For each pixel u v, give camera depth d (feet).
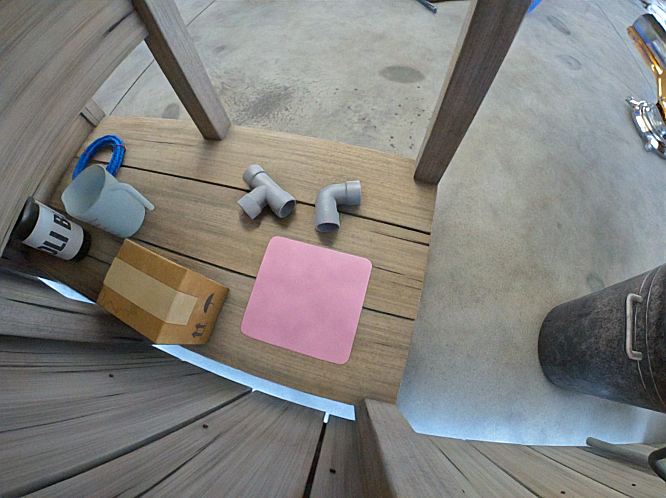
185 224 1.841
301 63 3.296
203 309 1.421
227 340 1.584
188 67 1.437
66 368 0.877
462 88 1.145
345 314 1.639
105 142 2.061
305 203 1.906
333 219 1.689
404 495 0.466
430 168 1.791
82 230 1.705
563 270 2.354
